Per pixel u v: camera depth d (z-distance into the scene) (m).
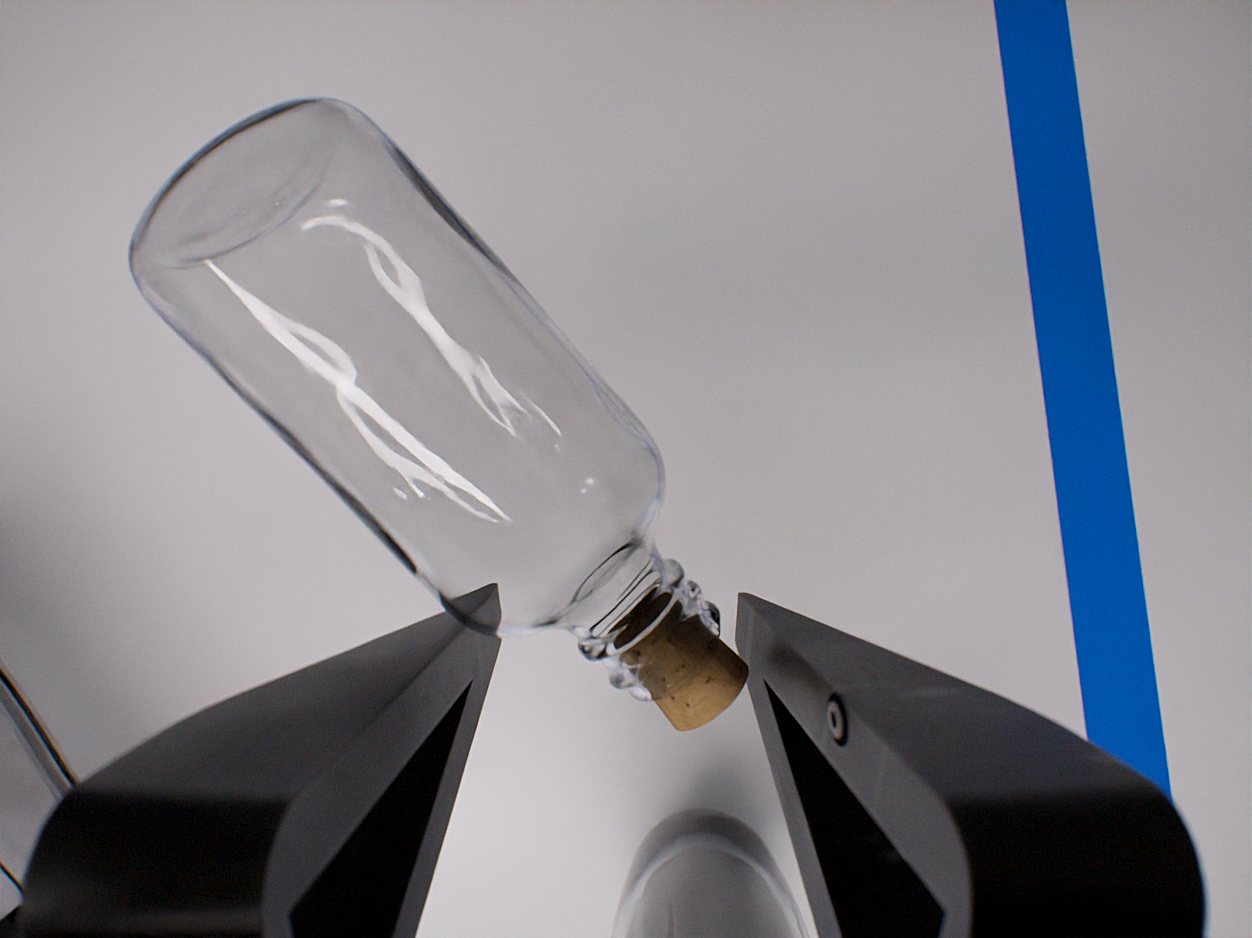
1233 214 0.361
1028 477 0.357
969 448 0.359
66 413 0.380
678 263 0.371
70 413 0.380
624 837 0.355
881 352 0.364
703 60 0.376
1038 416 0.359
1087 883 0.067
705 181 0.373
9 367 0.382
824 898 0.103
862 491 0.360
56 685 0.371
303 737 0.082
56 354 0.382
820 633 0.117
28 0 0.394
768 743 0.126
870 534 0.359
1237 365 0.356
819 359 0.365
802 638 0.115
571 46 0.380
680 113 0.375
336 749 0.080
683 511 0.363
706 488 0.364
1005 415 0.360
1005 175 0.367
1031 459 0.358
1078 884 0.066
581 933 0.354
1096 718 0.349
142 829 0.067
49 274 0.384
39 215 0.387
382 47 0.384
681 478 0.364
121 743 0.368
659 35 0.378
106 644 0.372
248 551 0.371
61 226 0.386
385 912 0.099
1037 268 0.363
